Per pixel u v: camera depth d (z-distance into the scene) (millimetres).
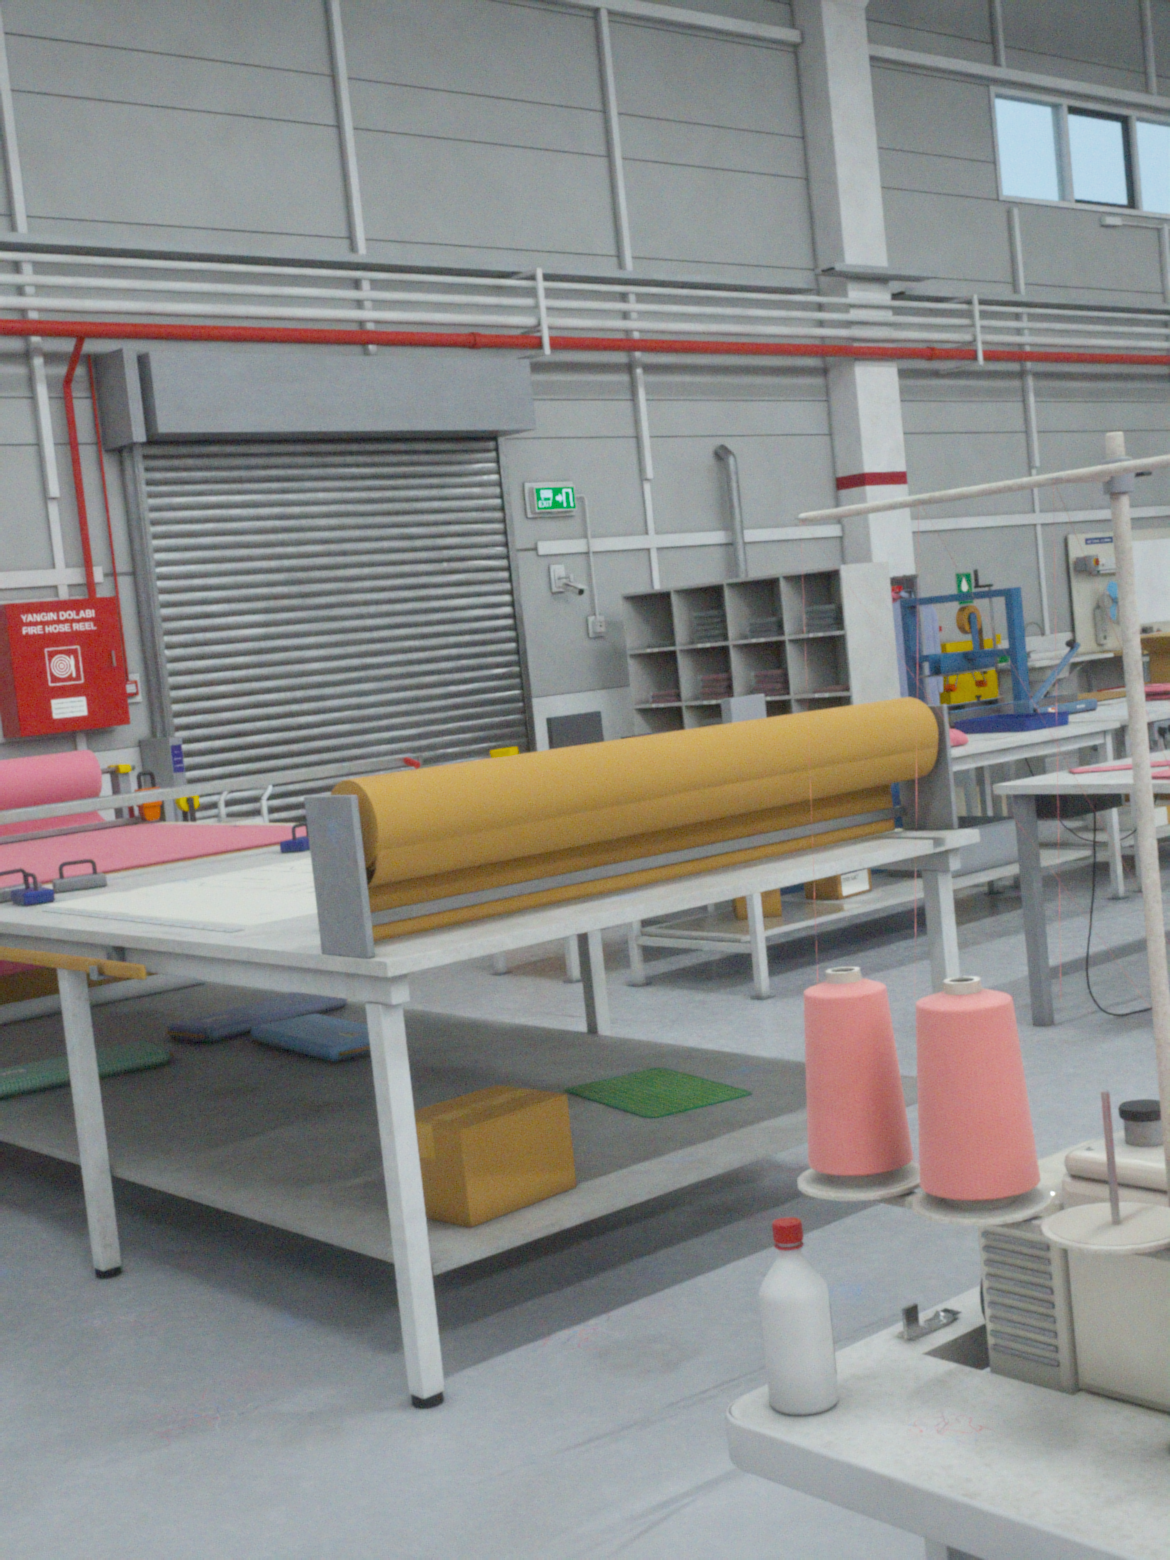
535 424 12547
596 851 4099
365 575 12105
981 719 9055
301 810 11790
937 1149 1415
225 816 10306
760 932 7251
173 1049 6055
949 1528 1387
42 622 10521
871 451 14840
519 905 3958
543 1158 3988
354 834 3515
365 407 11696
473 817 3683
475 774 3720
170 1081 5570
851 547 14983
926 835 4561
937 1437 1483
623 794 3931
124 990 7102
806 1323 1540
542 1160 3985
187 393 10921
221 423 11059
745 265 14421
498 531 12788
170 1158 4662
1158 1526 1307
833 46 14616
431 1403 3624
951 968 4620
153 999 7066
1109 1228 1345
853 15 14765
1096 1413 1497
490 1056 5461
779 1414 1556
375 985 3574
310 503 11854
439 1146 3881
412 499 12346
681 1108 4624
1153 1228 1336
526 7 13097
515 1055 5440
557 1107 4019
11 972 8032
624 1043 5451
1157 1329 1483
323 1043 5649
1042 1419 1496
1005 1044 1405
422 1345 3615
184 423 10906
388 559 12219
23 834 7370
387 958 3514
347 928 3571
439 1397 3635
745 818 4388
